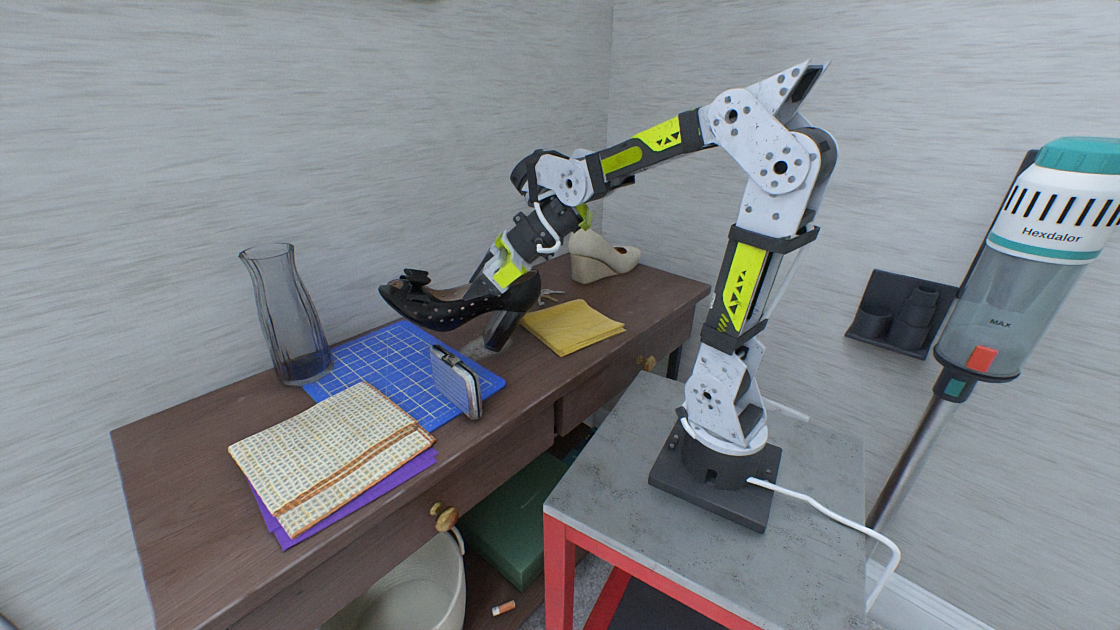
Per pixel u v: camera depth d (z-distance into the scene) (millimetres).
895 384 903
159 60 525
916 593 1020
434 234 882
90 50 484
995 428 814
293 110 639
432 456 545
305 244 712
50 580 617
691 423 551
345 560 490
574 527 532
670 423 671
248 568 424
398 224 818
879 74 750
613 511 536
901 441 933
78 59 480
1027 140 662
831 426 1026
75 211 516
